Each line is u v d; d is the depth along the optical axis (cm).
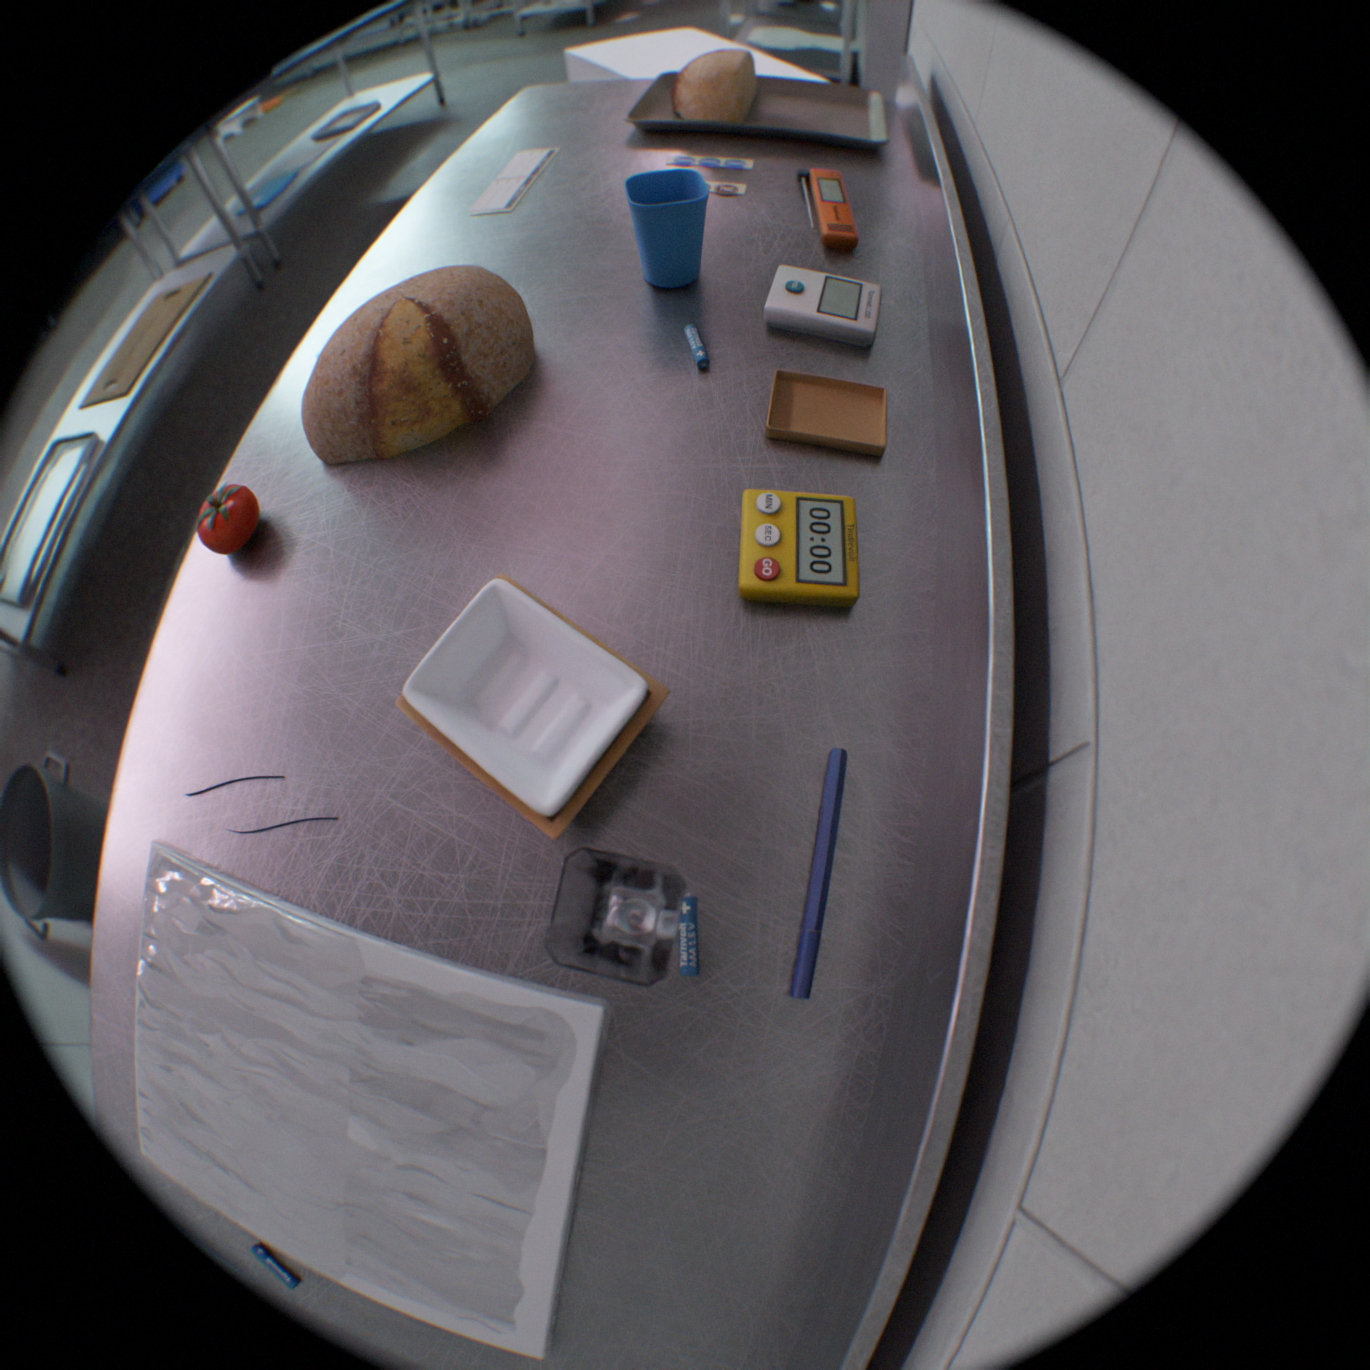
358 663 41.2
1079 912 23.4
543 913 36.1
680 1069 33.1
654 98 66.8
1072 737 27.6
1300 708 12.2
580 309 51.0
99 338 208.5
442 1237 28.0
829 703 39.4
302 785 38.7
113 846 37.2
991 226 42.7
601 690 36.8
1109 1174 14.3
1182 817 17.6
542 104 69.8
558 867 36.9
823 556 40.2
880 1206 24.2
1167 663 20.0
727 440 45.6
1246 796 14.2
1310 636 11.9
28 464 181.7
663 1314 27.2
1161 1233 10.1
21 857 87.3
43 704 139.0
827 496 41.6
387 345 39.2
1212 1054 12.2
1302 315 10.3
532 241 55.2
